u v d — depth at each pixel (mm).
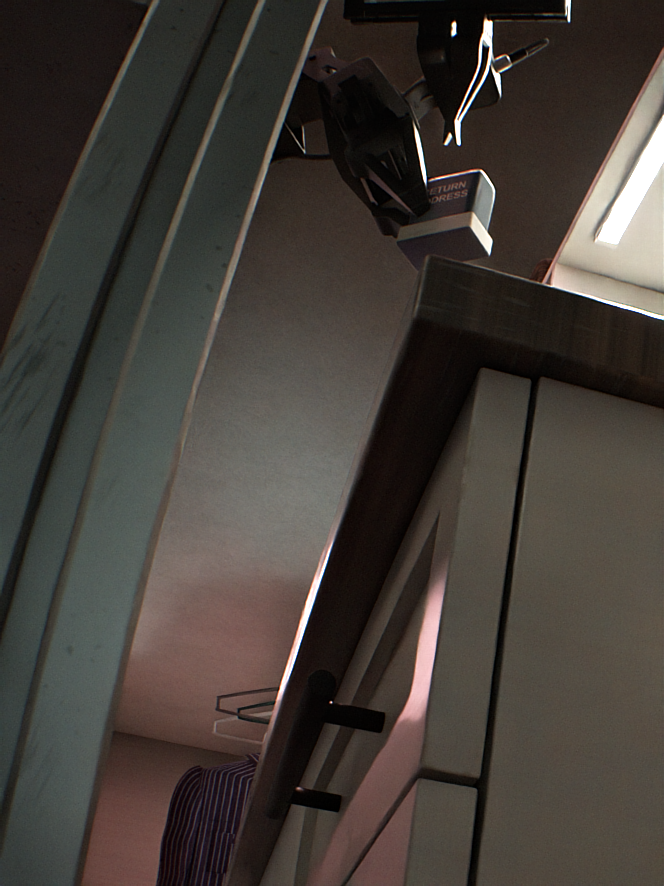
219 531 4116
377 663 603
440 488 486
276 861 983
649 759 426
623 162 1550
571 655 429
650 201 1612
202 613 4685
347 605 640
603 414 465
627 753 424
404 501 547
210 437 3613
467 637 419
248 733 5803
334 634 672
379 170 864
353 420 3511
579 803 412
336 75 856
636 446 466
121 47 284
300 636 692
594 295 1734
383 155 936
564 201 2705
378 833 468
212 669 5157
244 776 3740
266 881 1065
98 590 228
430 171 2634
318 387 3375
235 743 5936
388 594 581
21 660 224
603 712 426
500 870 396
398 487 537
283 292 3017
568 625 432
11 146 363
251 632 4811
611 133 2515
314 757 807
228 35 288
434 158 2598
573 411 461
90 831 216
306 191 2695
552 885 400
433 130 2523
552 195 2690
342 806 670
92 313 244
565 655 428
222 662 5086
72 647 223
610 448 461
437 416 489
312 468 3746
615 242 1670
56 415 234
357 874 493
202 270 258
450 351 451
